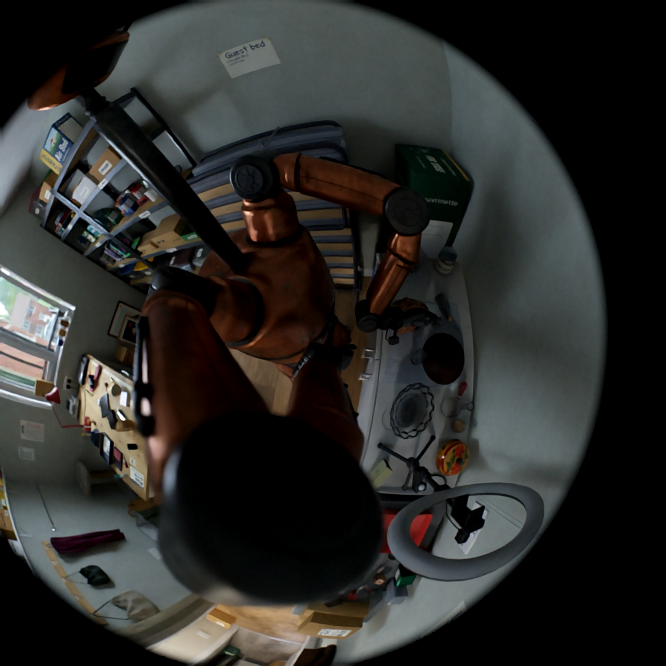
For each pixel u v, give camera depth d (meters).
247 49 0.230
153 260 1.580
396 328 0.490
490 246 0.366
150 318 0.182
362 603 0.243
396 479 0.471
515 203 0.180
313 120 0.552
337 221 0.759
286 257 0.449
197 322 0.196
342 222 0.756
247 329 0.417
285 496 0.054
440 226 0.600
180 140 0.693
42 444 0.949
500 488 0.112
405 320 0.494
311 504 0.054
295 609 0.313
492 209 0.300
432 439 0.459
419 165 0.439
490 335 0.404
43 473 0.834
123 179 0.914
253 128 0.634
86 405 1.302
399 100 0.324
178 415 0.087
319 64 0.279
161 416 0.088
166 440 0.076
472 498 0.258
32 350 1.032
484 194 0.315
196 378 0.114
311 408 0.152
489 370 0.391
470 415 0.434
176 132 0.640
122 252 1.406
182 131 0.639
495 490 0.119
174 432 0.079
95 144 0.568
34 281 0.967
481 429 0.362
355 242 0.820
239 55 0.259
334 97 0.419
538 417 0.134
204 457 0.059
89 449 1.502
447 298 0.582
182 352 0.133
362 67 0.240
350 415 0.161
